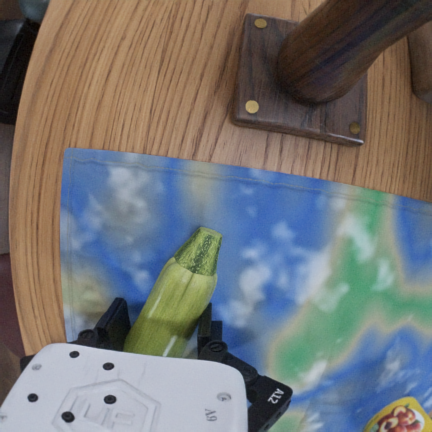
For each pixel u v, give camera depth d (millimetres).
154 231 192
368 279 194
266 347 202
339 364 204
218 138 184
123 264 195
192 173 187
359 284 195
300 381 206
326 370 205
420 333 201
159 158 186
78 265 196
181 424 77
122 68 179
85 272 197
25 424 61
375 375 206
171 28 174
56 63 178
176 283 160
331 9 78
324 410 212
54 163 188
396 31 64
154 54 177
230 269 194
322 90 130
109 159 186
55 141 186
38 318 205
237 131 183
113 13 172
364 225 189
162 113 183
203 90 180
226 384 98
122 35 175
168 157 186
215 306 198
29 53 690
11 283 533
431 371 209
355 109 162
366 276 194
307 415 212
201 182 187
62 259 196
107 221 192
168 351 163
